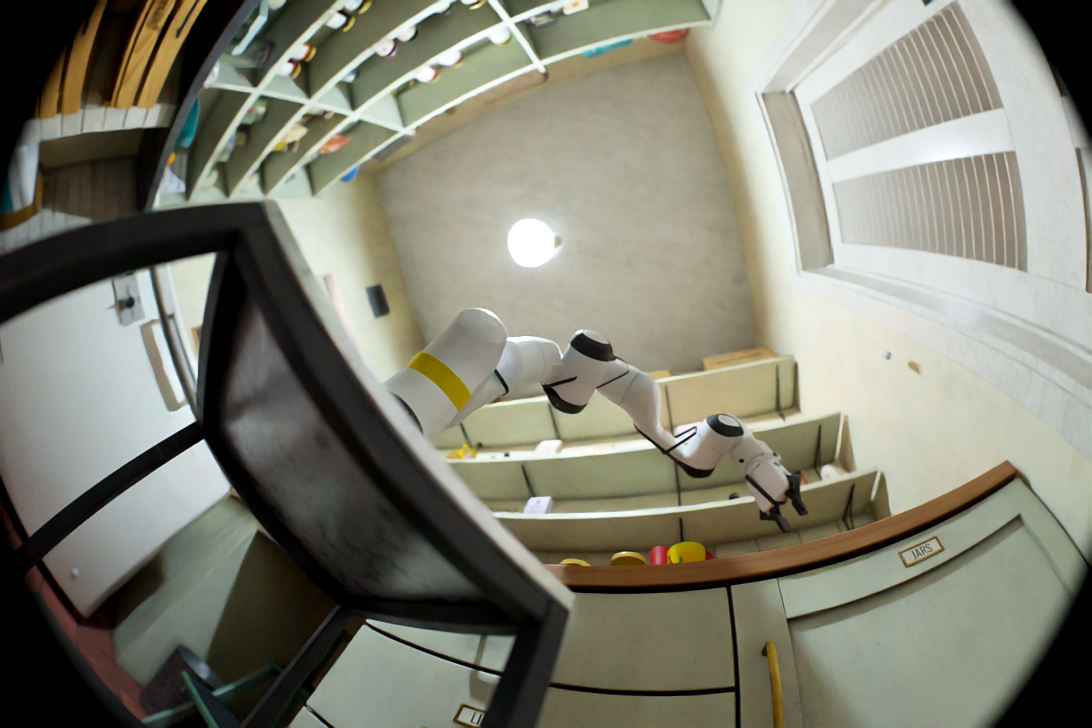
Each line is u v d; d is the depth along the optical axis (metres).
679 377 1.583
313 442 0.213
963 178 0.291
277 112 0.905
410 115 1.429
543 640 0.166
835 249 1.025
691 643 0.290
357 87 1.052
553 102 1.895
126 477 0.158
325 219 1.897
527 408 1.868
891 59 0.325
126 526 0.293
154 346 0.505
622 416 1.731
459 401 0.468
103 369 0.326
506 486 1.451
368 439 0.158
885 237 0.695
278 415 0.219
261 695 0.419
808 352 1.236
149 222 0.076
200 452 0.609
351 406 0.159
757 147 1.191
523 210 2.227
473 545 0.176
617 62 1.652
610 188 2.029
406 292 2.687
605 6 1.008
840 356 0.944
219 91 0.626
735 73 1.047
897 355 0.598
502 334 0.524
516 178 2.156
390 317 2.462
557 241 2.223
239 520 0.793
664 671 0.265
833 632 0.215
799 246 1.119
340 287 2.007
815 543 0.337
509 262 2.388
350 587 0.336
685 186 1.896
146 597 0.311
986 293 0.308
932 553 0.201
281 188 1.504
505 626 0.194
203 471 0.602
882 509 0.651
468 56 1.246
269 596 0.672
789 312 1.387
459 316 0.507
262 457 0.268
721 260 1.997
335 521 0.255
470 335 0.489
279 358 0.191
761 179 1.286
